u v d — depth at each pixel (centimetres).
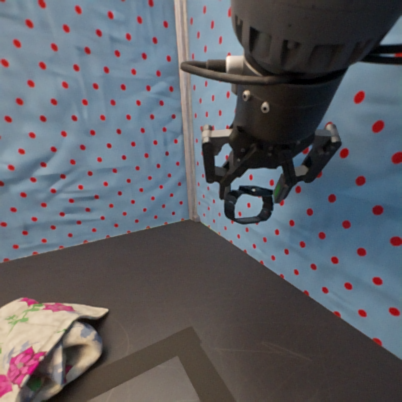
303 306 33.7
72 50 39.6
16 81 37.9
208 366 25.8
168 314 33.1
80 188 49.4
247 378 24.5
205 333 29.9
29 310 28.2
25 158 42.7
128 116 48.0
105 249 51.6
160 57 46.3
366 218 25.1
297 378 24.3
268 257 42.1
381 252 24.7
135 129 49.7
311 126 17.0
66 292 38.4
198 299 35.8
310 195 30.6
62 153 45.2
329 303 32.7
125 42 42.6
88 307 34.2
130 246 52.5
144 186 56.2
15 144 41.2
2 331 28.6
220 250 49.5
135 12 41.5
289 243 36.4
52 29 37.4
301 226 33.4
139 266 44.8
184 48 46.4
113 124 47.3
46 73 39.2
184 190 62.1
